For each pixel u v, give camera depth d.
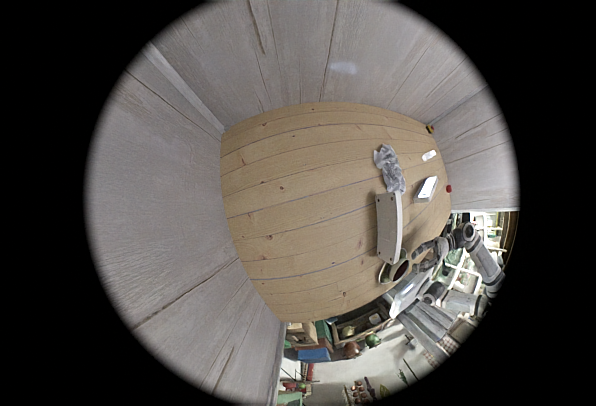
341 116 0.323
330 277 0.277
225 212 0.294
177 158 0.115
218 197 0.276
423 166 0.312
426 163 0.315
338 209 0.295
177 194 0.117
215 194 0.263
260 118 0.322
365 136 0.316
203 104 0.147
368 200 0.297
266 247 0.286
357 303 0.261
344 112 0.325
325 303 0.266
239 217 0.293
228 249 0.248
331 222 0.292
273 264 0.282
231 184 0.301
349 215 0.294
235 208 0.295
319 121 0.319
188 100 0.089
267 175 0.303
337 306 0.262
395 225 0.204
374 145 0.313
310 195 0.298
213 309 0.078
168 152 0.084
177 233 0.098
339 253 0.285
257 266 0.280
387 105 0.306
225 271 0.191
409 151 0.317
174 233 0.090
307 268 0.281
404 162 0.310
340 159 0.307
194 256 0.120
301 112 0.323
